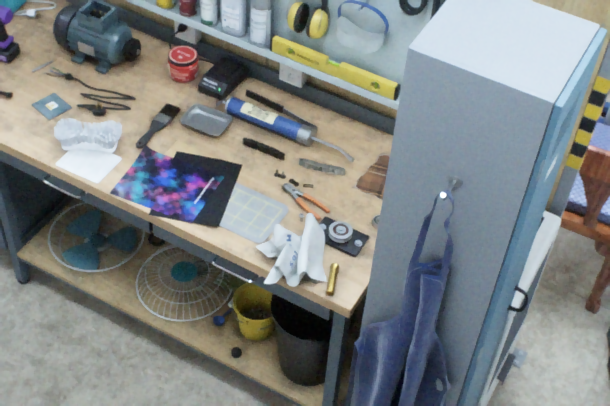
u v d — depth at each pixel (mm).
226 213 2878
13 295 3686
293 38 3110
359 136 3149
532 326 3725
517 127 1944
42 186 3633
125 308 3437
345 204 2935
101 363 3498
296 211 2903
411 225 2288
